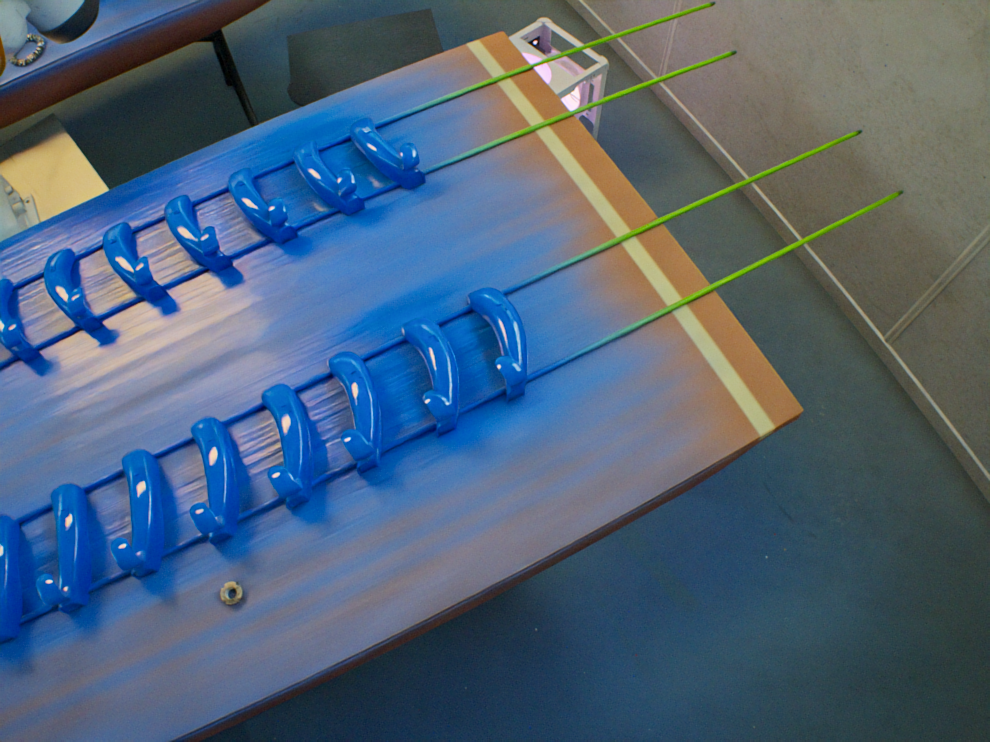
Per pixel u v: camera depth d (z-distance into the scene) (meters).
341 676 1.442
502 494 0.833
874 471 1.588
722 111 1.899
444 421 0.840
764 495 1.578
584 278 0.960
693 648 1.438
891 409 1.654
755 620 1.456
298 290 0.970
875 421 1.643
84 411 0.901
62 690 0.743
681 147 2.045
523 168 1.050
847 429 1.638
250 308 0.960
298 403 0.858
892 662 1.395
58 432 0.889
